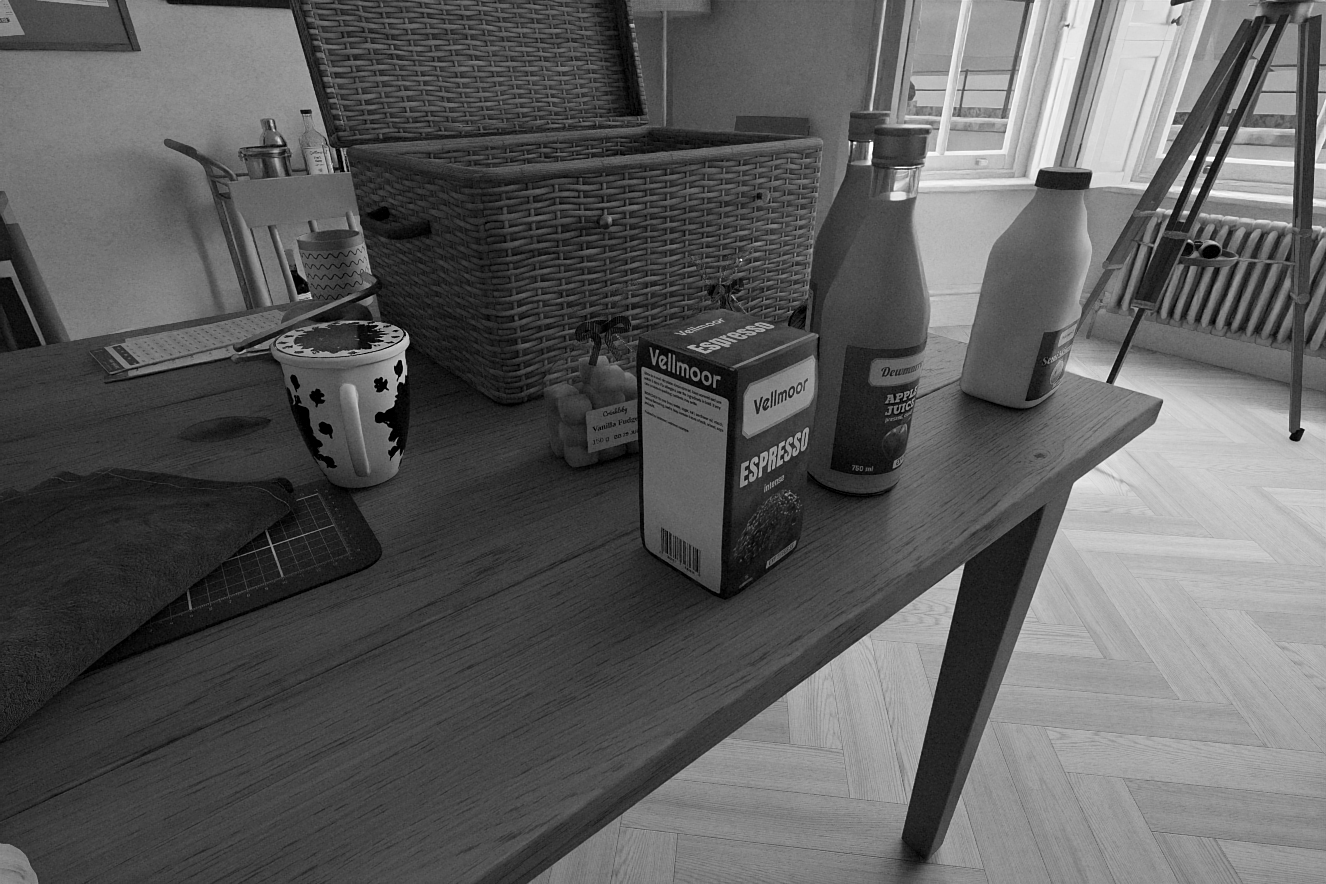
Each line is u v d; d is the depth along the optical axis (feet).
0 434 1.996
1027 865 3.248
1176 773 3.665
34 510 1.442
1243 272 7.981
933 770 3.017
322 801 0.966
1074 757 3.757
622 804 1.022
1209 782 3.616
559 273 2.044
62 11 6.492
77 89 6.780
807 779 3.658
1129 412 2.041
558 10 3.072
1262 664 4.330
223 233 7.972
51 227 7.036
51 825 0.939
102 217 7.254
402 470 1.785
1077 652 4.438
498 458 1.843
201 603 1.326
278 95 7.809
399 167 2.133
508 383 2.081
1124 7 7.586
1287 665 4.321
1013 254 1.911
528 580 1.387
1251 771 3.670
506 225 1.878
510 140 2.870
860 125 1.886
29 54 6.491
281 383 2.311
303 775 1.003
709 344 1.201
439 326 2.298
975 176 9.733
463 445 1.904
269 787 0.986
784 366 1.173
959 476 1.727
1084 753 3.779
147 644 1.230
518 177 1.844
